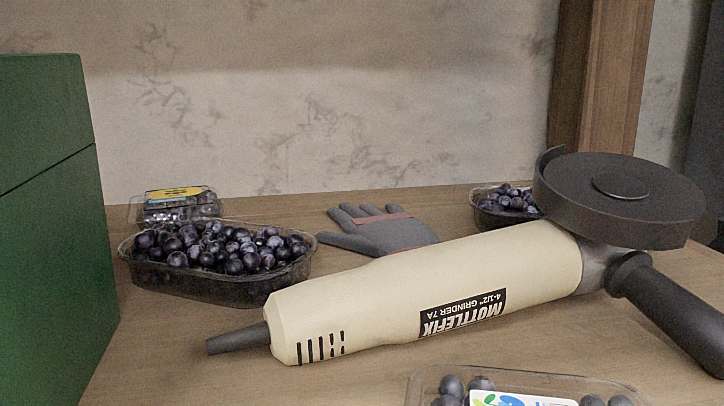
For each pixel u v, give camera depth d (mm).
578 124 702
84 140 332
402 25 708
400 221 559
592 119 693
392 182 770
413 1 702
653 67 798
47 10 623
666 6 773
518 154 796
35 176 275
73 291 301
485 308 350
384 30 706
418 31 715
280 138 721
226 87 688
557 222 371
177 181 711
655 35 783
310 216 636
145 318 398
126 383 320
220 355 349
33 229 253
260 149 720
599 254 374
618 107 696
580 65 689
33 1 618
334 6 685
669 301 339
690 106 830
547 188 373
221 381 322
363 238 521
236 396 308
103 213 363
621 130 706
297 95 708
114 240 561
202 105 689
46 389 258
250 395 309
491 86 757
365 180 761
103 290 355
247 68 686
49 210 273
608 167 413
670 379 319
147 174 700
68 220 299
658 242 339
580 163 418
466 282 343
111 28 642
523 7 733
